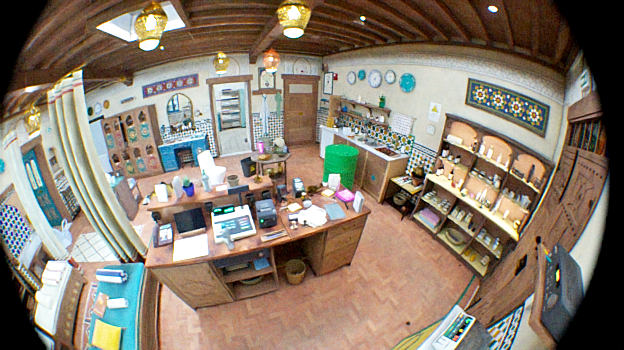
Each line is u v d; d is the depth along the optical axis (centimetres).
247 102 467.8
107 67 166.7
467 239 181.0
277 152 321.8
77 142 61.2
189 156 406.9
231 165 437.1
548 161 50.3
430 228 223.1
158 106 344.1
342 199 161.0
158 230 105.7
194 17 134.0
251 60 379.2
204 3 110.4
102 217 92.0
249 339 111.2
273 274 160.6
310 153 517.4
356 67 352.7
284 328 125.4
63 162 53.3
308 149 547.1
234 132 740.0
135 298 85.2
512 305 30.5
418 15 112.7
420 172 242.2
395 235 233.4
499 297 55.0
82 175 69.9
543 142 60.2
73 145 57.1
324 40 304.4
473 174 159.5
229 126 785.3
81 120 56.6
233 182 133.0
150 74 293.8
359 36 261.0
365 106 333.5
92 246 140.4
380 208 292.9
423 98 227.5
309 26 224.2
